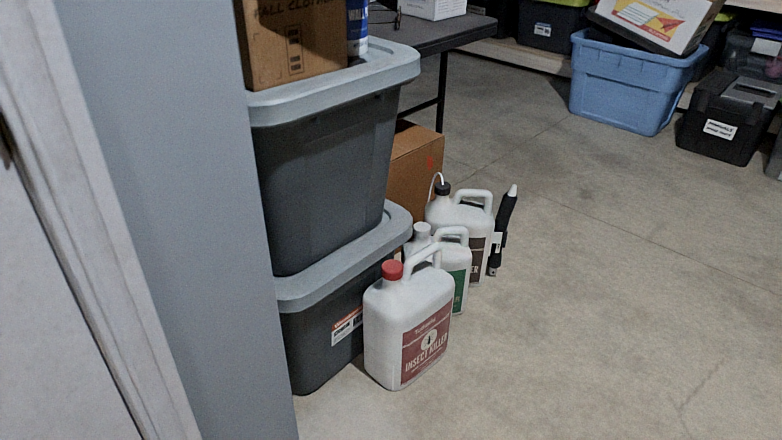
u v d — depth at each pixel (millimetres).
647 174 2157
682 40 2182
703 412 1181
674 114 2735
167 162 606
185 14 551
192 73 585
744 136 2166
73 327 597
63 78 470
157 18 530
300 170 867
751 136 2145
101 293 594
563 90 3003
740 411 1183
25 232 515
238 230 733
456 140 2395
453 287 1190
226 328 794
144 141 574
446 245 1333
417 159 1538
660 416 1172
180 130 602
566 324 1417
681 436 1128
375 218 1116
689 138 2330
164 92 568
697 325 1419
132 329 649
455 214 1412
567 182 2084
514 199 1402
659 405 1197
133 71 533
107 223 561
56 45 455
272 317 867
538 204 1939
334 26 833
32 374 580
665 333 1392
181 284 694
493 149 2324
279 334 900
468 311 1454
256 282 804
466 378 1258
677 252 1703
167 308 692
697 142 2313
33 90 461
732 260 1670
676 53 2221
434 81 3082
